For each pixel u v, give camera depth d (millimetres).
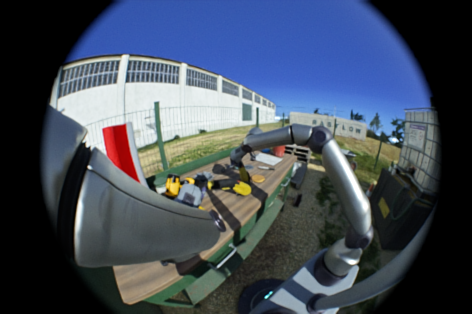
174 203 93
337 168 245
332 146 258
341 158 242
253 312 124
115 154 245
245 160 1131
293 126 342
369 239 127
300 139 327
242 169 723
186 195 282
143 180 386
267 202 704
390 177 693
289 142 366
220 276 583
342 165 237
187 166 869
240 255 787
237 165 712
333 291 110
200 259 269
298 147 3069
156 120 973
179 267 222
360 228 161
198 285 475
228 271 633
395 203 437
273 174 847
